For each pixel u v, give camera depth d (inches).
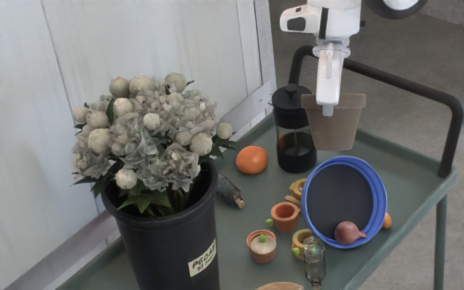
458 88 138.68
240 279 71.19
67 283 71.14
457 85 139.29
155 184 55.46
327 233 72.03
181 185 55.66
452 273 110.54
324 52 60.23
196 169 55.59
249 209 77.20
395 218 74.64
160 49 74.26
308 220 70.20
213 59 80.03
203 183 63.88
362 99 64.11
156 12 72.40
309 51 82.47
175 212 62.94
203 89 80.41
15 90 64.14
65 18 65.38
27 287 71.80
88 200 73.89
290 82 84.50
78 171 56.86
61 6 64.72
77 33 66.75
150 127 55.13
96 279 72.76
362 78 143.17
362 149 81.75
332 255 72.17
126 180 54.99
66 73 67.27
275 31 156.26
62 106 68.10
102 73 70.12
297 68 83.88
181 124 56.06
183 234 59.91
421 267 111.76
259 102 87.58
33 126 66.59
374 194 73.50
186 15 75.28
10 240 68.79
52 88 66.73
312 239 71.81
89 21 67.25
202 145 55.78
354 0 59.43
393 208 75.56
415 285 109.66
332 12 59.19
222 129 57.21
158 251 60.57
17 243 69.46
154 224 58.20
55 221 71.80
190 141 55.99
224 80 82.30
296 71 83.99
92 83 69.67
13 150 65.92
